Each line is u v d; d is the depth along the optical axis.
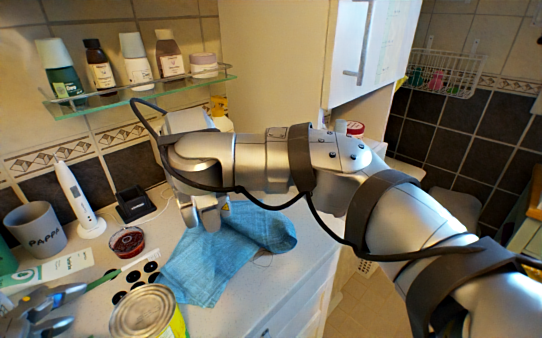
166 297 0.325
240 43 0.637
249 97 0.692
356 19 0.491
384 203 0.199
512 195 1.106
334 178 0.229
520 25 0.893
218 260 0.489
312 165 0.229
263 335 0.467
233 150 0.241
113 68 0.532
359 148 0.240
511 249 0.872
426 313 0.153
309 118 0.577
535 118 0.960
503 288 0.141
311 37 0.495
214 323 0.394
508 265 0.170
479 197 1.201
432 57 1.118
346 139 0.247
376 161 0.242
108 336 0.377
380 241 0.192
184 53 0.629
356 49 0.531
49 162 0.511
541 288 0.138
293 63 0.549
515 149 1.040
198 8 0.612
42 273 0.448
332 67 0.493
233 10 0.609
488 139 1.091
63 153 0.523
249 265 0.484
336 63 0.497
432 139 1.250
